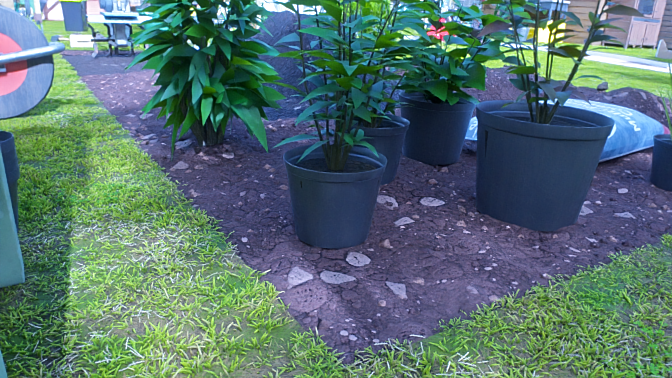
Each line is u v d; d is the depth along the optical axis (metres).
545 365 0.611
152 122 1.703
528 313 0.708
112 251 0.830
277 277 0.779
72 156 1.285
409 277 0.819
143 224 0.928
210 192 1.126
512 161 0.981
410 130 1.417
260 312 0.688
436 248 0.912
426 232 0.974
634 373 0.594
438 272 0.833
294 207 0.906
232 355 0.600
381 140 1.171
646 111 2.239
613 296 0.768
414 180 1.304
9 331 0.606
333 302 0.731
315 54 0.809
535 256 0.917
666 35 10.359
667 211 1.175
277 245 0.907
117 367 0.557
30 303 0.675
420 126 1.388
